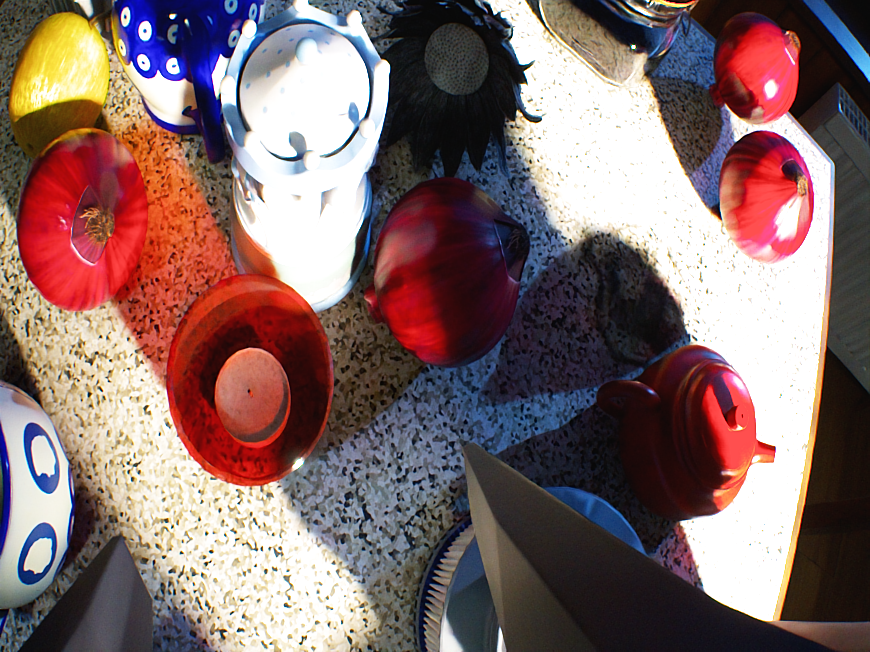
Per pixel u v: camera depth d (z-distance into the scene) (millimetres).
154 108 297
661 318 358
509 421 318
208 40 251
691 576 323
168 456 269
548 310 340
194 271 294
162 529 260
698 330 365
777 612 334
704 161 404
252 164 199
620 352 345
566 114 378
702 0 915
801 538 1217
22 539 181
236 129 199
